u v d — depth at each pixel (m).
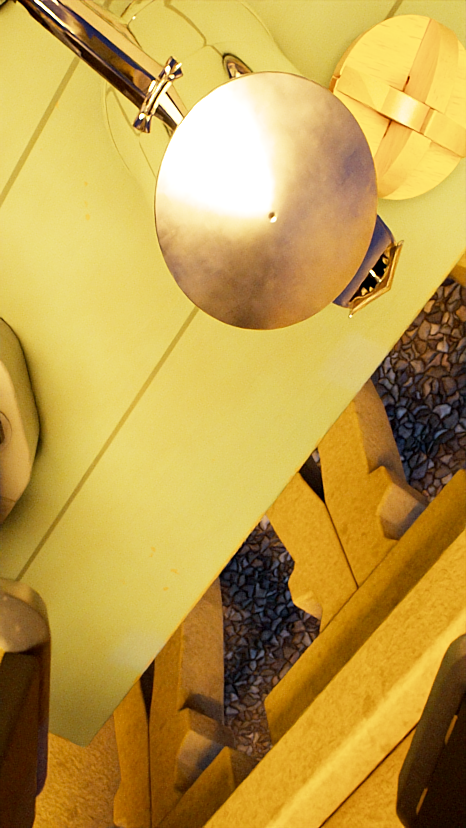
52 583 0.526
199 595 0.548
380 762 0.394
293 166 0.152
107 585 0.533
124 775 0.672
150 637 0.558
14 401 0.415
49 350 0.453
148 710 0.702
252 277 0.162
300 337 0.472
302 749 0.414
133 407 0.477
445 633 0.365
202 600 0.759
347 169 0.156
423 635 0.376
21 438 0.424
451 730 0.064
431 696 0.068
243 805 0.435
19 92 0.391
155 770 0.630
